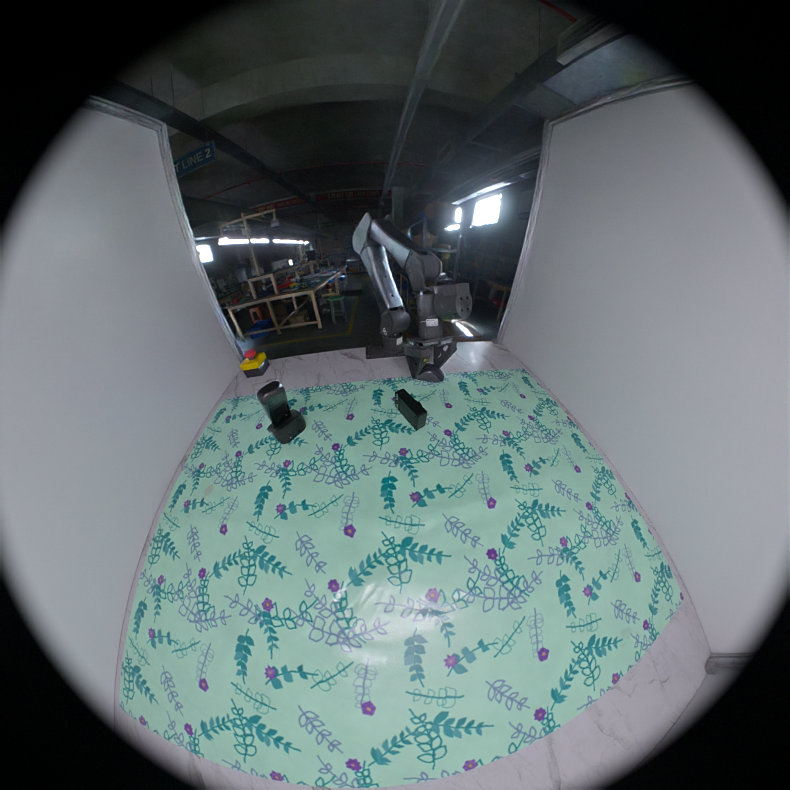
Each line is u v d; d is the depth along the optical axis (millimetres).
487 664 111
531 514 251
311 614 156
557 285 389
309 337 2825
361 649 132
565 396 433
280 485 287
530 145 1381
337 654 124
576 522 227
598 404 334
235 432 365
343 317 3480
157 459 232
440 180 2395
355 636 143
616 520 211
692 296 108
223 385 473
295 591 175
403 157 2424
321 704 76
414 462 332
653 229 127
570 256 322
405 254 345
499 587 181
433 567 208
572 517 235
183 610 111
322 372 537
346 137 1650
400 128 961
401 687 99
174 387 295
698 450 122
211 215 1752
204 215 1616
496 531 238
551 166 247
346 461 331
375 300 4420
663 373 184
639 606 101
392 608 170
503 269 3776
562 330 411
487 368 561
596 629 106
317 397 456
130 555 119
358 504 275
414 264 337
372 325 3111
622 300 236
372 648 133
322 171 2748
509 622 145
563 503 255
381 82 560
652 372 204
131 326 179
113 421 150
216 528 213
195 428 351
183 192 1556
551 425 389
